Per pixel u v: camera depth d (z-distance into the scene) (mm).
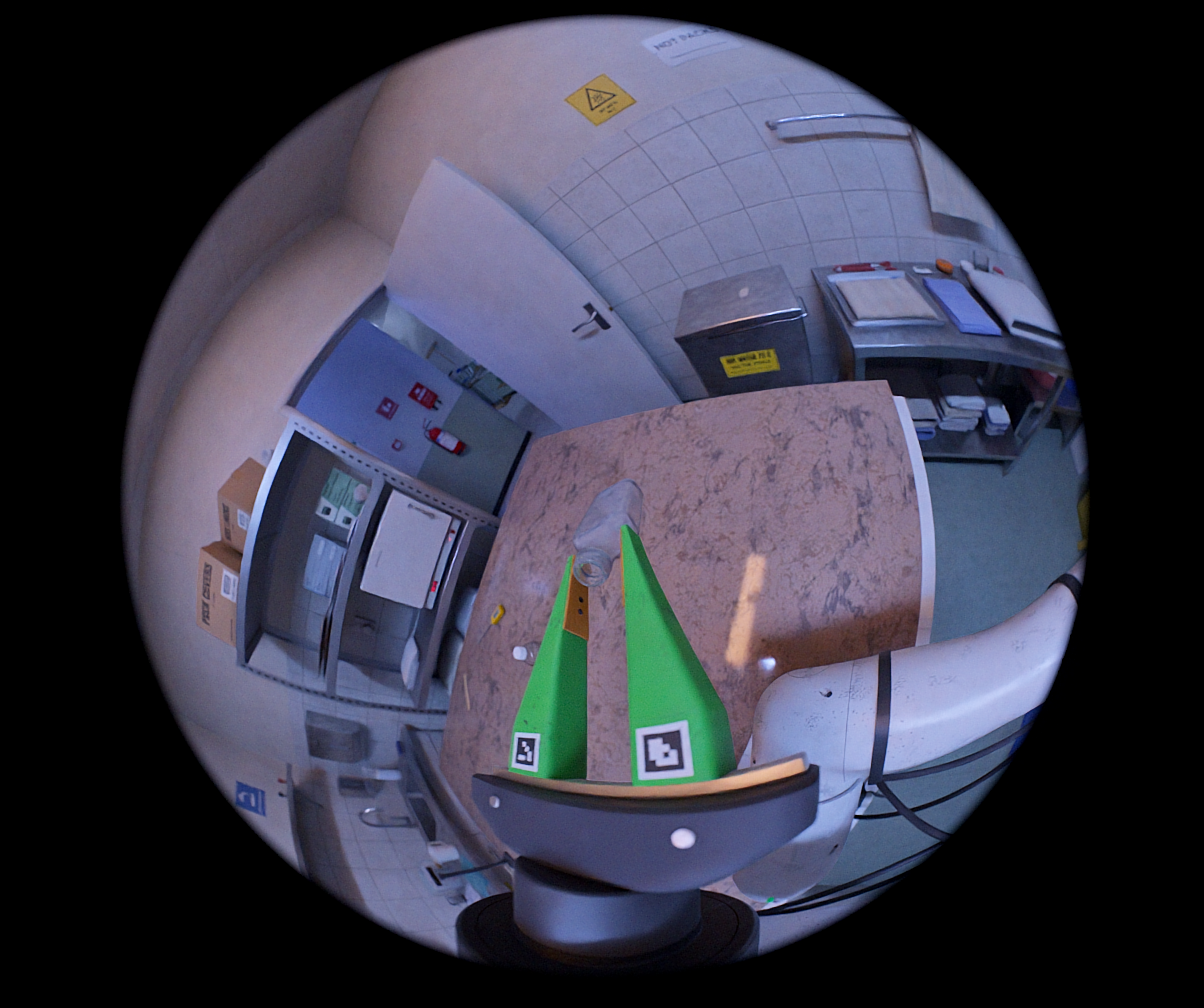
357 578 948
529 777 73
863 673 129
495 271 848
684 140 330
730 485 549
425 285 918
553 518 884
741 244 682
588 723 493
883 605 265
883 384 365
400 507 856
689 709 60
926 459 695
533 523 946
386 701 933
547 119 285
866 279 445
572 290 908
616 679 513
